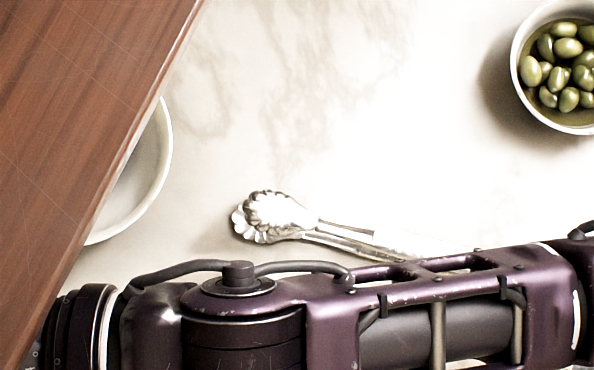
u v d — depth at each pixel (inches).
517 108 36.31
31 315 20.71
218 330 22.71
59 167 21.12
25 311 20.72
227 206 35.45
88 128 21.25
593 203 35.96
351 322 23.59
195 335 22.94
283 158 35.75
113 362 23.32
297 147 35.82
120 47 21.51
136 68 21.46
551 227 35.79
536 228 35.77
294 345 23.26
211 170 35.59
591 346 25.69
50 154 21.15
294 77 36.14
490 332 25.23
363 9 36.57
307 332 23.35
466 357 25.47
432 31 36.56
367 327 24.20
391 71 36.31
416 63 36.38
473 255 26.37
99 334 23.29
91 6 21.60
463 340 25.02
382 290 24.04
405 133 36.03
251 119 35.89
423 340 24.63
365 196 35.68
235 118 35.87
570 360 25.79
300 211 33.14
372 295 23.88
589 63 35.60
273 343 22.90
